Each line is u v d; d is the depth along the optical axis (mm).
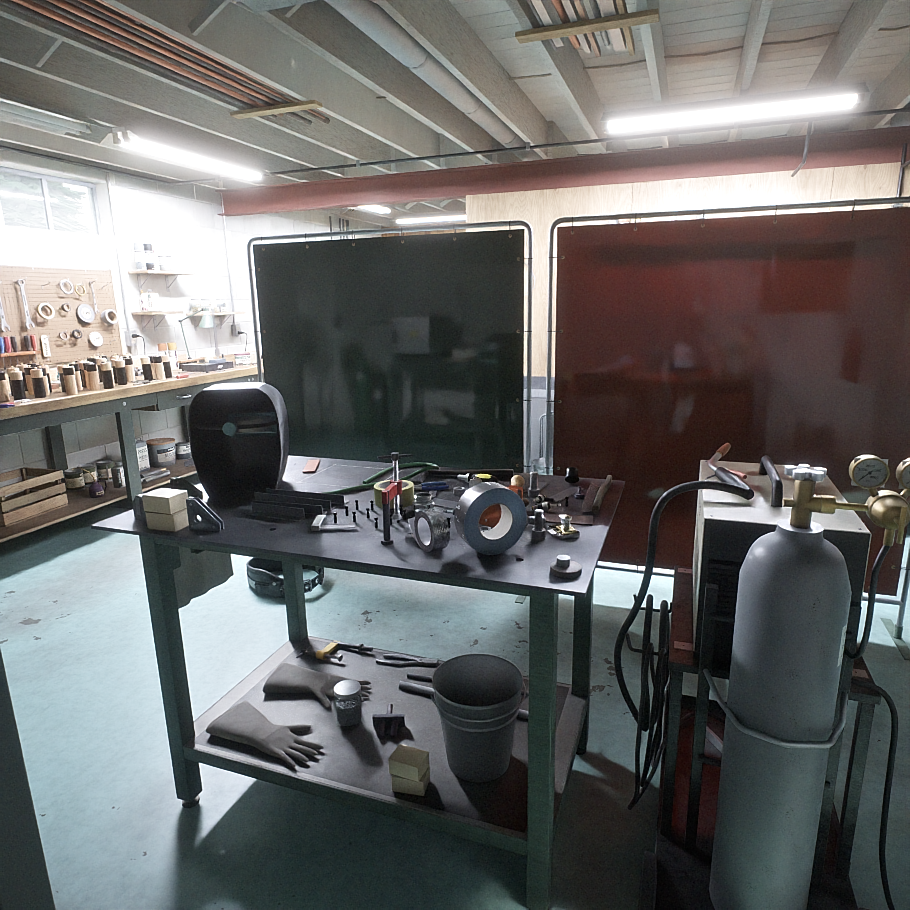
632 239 2578
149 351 4922
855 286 2352
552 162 4552
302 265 3117
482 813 1475
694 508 2737
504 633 2681
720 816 1247
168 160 4019
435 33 2493
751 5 2668
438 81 2991
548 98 3898
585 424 2816
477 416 2983
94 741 2059
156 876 1566
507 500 1302
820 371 2455
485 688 1706
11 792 215
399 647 2587
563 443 2871
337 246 3030
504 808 1489
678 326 2593
